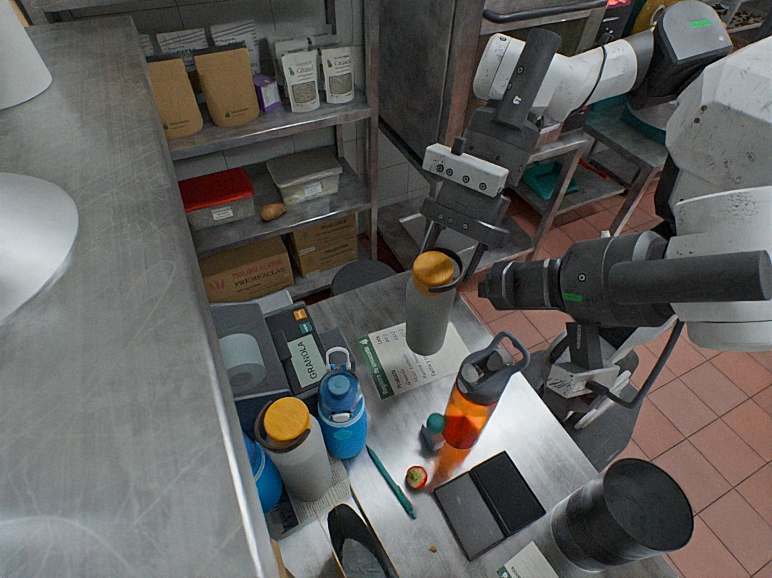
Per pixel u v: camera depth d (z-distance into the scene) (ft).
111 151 0.860
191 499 0.430
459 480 2.245
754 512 4.767
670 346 1.170
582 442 4.718
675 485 1.652
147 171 0.815
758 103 1.943
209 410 0.494
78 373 0.524
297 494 2.079
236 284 5.802
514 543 2.063
